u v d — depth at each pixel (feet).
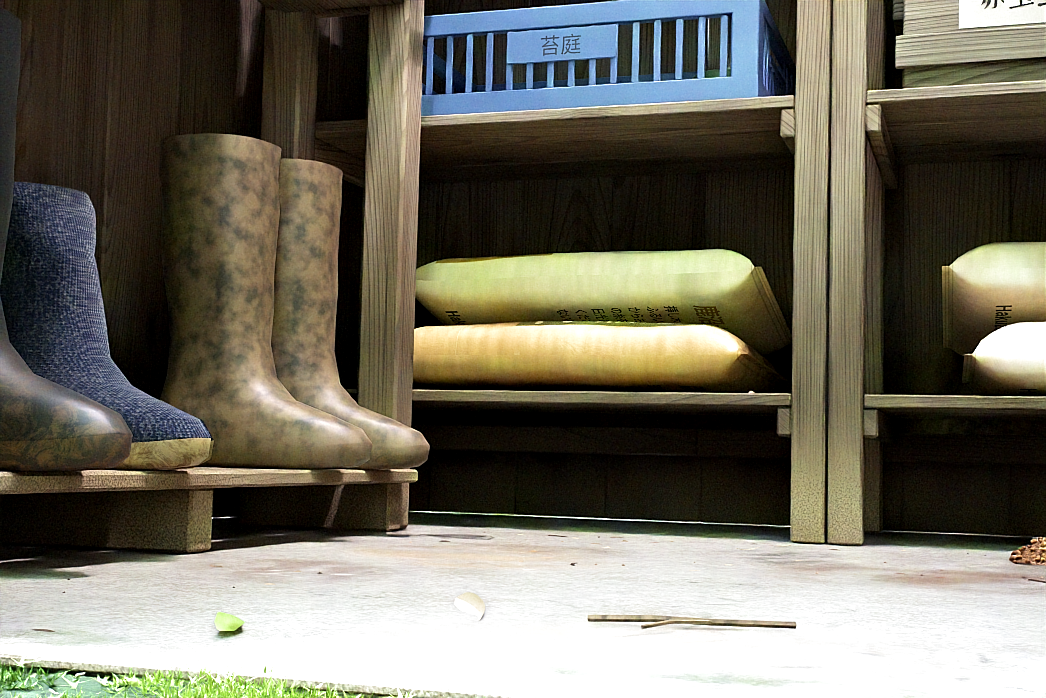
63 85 5.277
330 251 5.446
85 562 3.814
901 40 5.623
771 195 7.102
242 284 4.975
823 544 5.537
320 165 5.416
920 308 6.830
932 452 6.631
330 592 3.157
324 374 5.373
